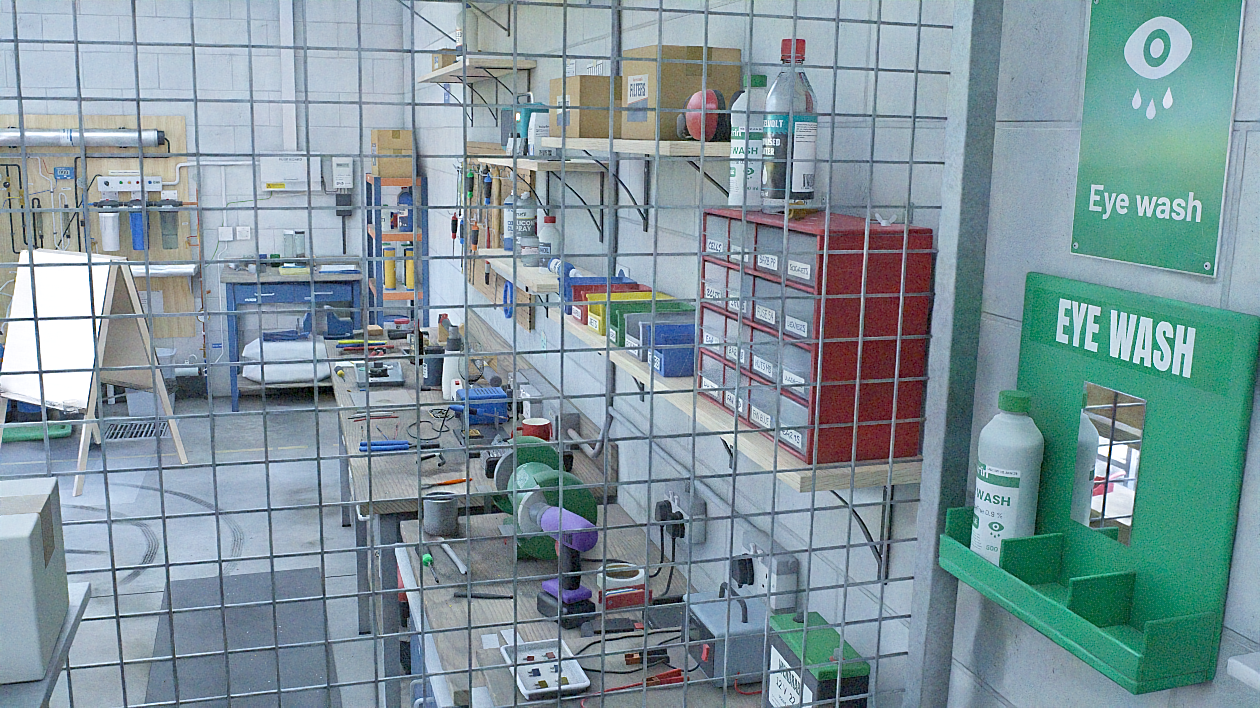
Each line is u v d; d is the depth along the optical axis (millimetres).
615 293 2373
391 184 6278
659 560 2465
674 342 1894
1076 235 1154
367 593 1149
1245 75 941
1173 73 1015
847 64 1617
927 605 1320
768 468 1454
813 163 1573
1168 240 1031
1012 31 1247
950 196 1242
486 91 4443
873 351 1406
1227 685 983
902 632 1530
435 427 3347
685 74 1884
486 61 3504
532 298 3705
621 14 2668
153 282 7167
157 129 6940
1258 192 934
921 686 1339
